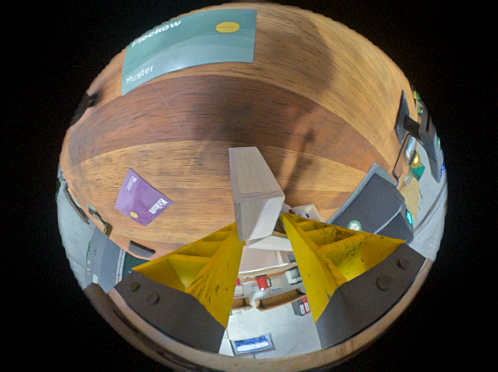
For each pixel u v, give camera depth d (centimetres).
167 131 5.4
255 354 48.5
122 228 11.0
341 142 8.2
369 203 13.1
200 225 13.2
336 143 8.2
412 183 25.7
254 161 6.0
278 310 116.2
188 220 12.1
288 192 11.8
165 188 8.4
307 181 11.1
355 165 10.7
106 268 53.8
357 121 6.6
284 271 166.3
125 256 108.2
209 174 8.5
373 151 9.4
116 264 83.4
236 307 108.3
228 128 6.4
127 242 14.5
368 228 12.8
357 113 6.0
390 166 13.0
